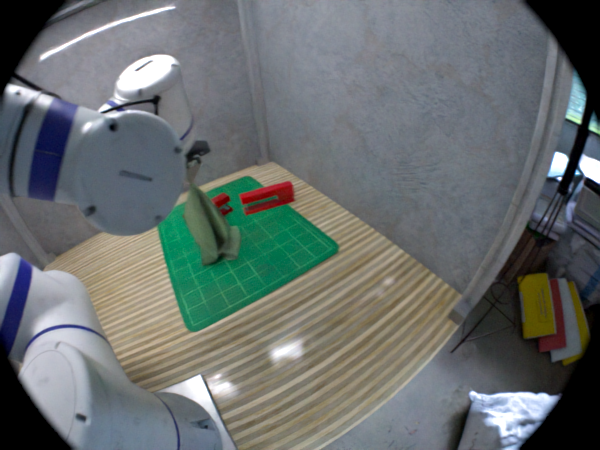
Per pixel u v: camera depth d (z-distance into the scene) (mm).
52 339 159
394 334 425
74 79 500
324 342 436
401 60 367
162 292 568
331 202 815
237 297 542
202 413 296
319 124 702
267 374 391
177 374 388
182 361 413
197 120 877
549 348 749
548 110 162
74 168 109
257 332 468
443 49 282
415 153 452
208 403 333
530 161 216
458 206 404
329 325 466
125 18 491
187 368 400
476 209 368
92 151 113
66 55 431
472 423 604
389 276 545
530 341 880
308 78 639
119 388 167
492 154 298
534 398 494
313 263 606
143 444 140
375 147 548
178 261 655
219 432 287
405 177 505
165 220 837
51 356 132
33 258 608
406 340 409
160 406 221
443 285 494
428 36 290
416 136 430
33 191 102
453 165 381
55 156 105
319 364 400
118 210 142
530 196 233
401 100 419
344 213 760
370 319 463
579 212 842
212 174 1038
